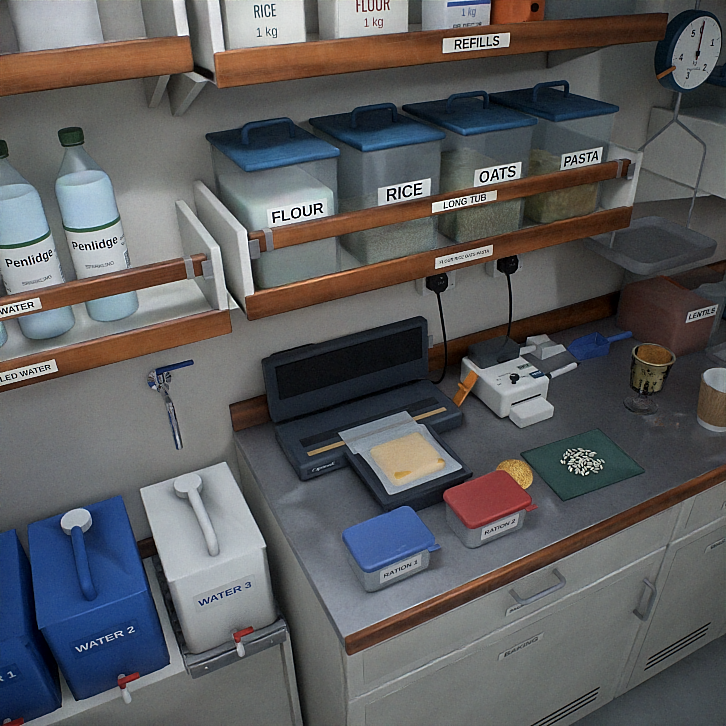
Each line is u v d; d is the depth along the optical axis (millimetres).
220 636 1333
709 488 1385
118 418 1352
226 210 1051
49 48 842
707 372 1438
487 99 1215
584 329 1804
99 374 1286
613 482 1309
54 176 1079
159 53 842
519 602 1194
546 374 1606
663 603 1581
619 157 1297
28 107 1014
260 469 1376
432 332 1616
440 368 1663
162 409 1388
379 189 1093
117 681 1266
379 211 1075
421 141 1082
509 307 1589
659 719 1803
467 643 1246
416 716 1301
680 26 1217
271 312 1070
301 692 1621
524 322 1715
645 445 1404
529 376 1497
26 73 787
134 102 1078
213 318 1063
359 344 1424
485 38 996
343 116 1201
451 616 1168
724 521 1508
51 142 1052
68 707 1242
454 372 1650
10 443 1273
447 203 1125
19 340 1050
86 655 1196
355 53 923
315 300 1096
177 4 825
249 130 1137
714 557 1584
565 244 1669
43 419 1280
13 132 1021
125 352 1024
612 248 1508
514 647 1334
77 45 854
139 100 1080
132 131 1099
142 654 1260
